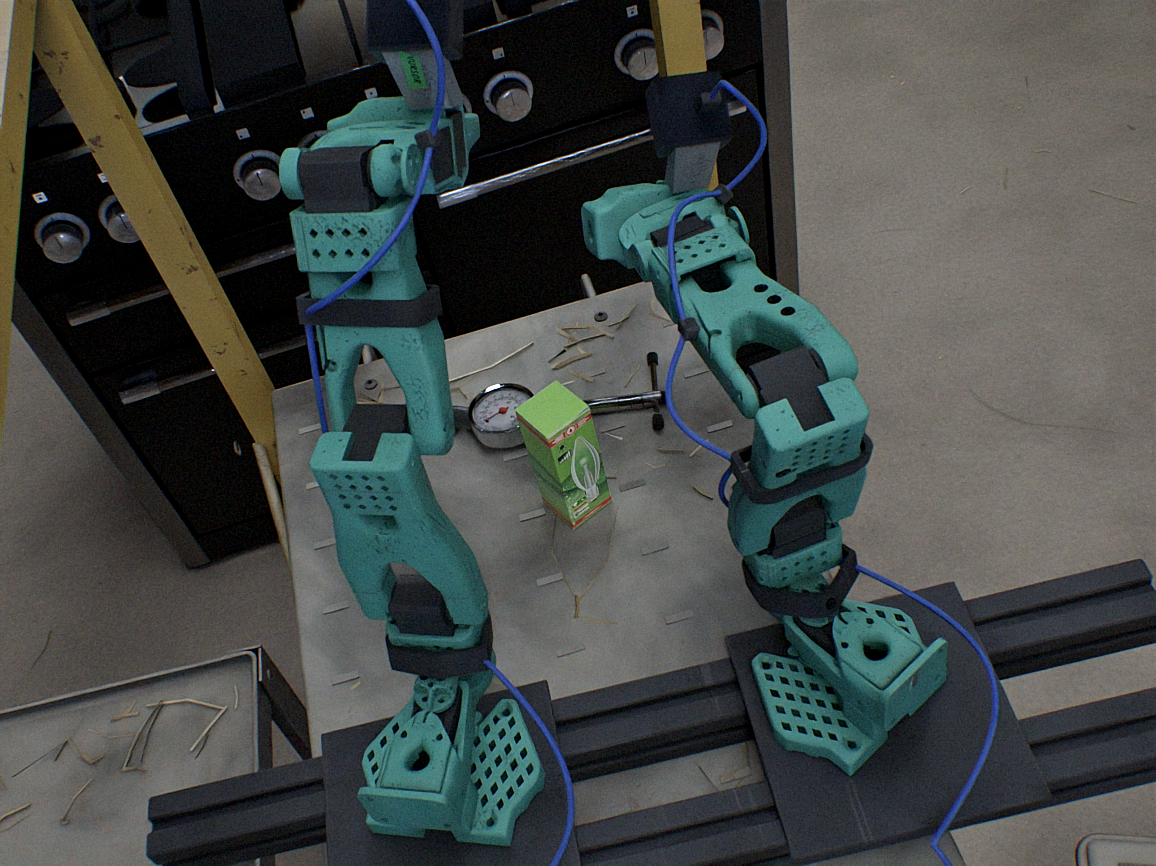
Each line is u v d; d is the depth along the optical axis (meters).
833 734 0.734
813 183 2.555
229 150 1.619
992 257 2.341
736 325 0.657
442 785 0.698
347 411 0.648
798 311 0.642
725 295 0.667
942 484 2.043
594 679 0.853
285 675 2.028
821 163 2.589
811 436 0.589
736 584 0.881
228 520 2.116
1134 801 1.675
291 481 1.012
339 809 0.774
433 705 0.731
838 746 0.728
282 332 1.857
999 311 2.255
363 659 0.894
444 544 0.655
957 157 2.530
